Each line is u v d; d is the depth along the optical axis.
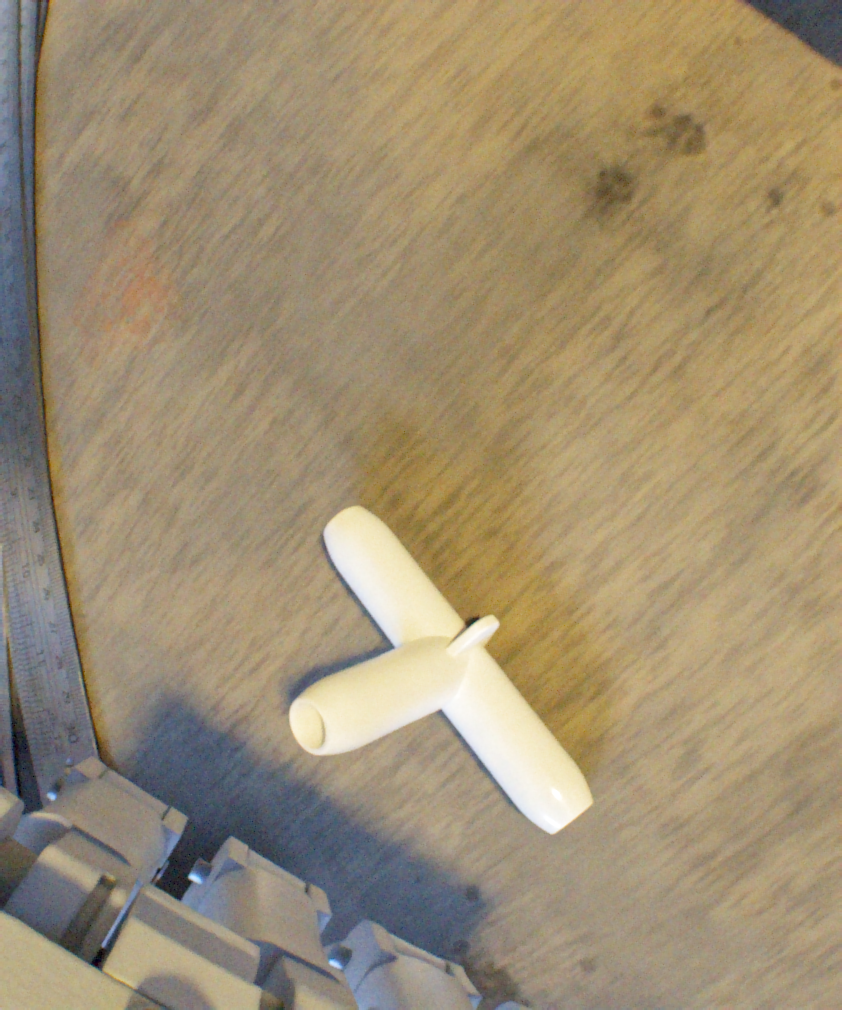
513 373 0.173
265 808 0.194
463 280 0.180
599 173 0.167
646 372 0.161
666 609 0.157
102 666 0.221
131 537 0.219
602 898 0.158
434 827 0.175
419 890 0.175
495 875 0.168
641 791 0.156
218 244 0.212
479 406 0.176
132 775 0.214
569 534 0.166
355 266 0.192
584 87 0.170
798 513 0.147
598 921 0.158
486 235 0.178
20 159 0.252
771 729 0.146
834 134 0.146
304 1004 0.053
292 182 0.203
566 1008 0.159
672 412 0.158
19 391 0.239
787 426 0.149
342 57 0.199
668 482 0.158
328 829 0.186
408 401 0.184
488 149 0.179
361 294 0.191
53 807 0.069
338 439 0.191
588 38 0.170
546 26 0.175
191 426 0.211
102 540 0.224
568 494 0.167
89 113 0.243
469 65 0.183
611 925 0.157
